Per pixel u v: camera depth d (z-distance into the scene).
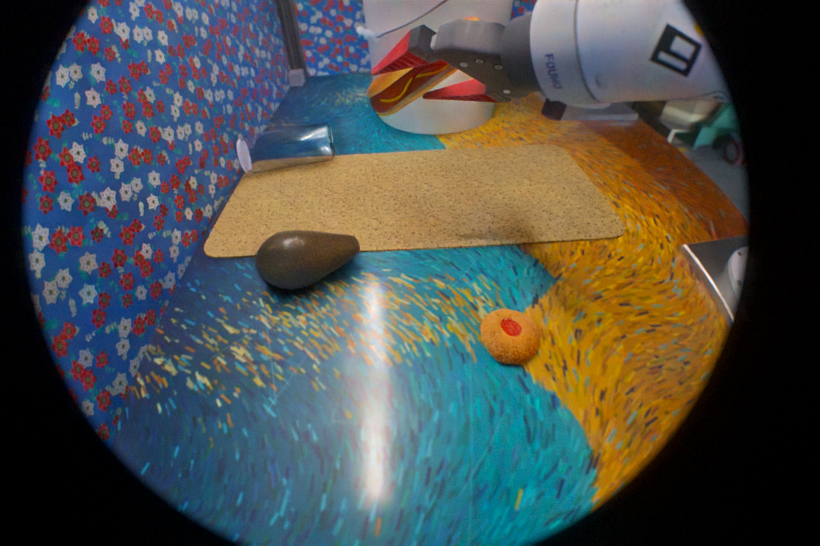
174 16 0.375
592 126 0.611
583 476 0.205
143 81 0.325
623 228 0.391
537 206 0.435
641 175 0.480
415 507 0.204
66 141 0.228
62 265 0.219
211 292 0.362
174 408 0.262
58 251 0.216
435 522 0.195
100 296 0.257
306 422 0.254
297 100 0.802
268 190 0.504
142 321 0.308
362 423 0.252
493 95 0.289
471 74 0.245
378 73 0.314
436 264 0.374
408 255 0.388
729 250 0.332
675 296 0.312
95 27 0.247
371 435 0.244
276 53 0.781
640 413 0.232
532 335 0.279
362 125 0.667
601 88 0.164
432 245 0.393
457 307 0.330
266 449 0.238
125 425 0.246
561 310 0.317
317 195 0.486
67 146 0.229
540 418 0.243
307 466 0.228
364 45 0.892
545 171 0.496
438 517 0.197
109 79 0.275
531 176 0.488
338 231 0.422
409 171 0.519
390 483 0.217
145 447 0.233
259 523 0.196
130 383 0.277
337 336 0.314
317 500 0.210
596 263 0.358
